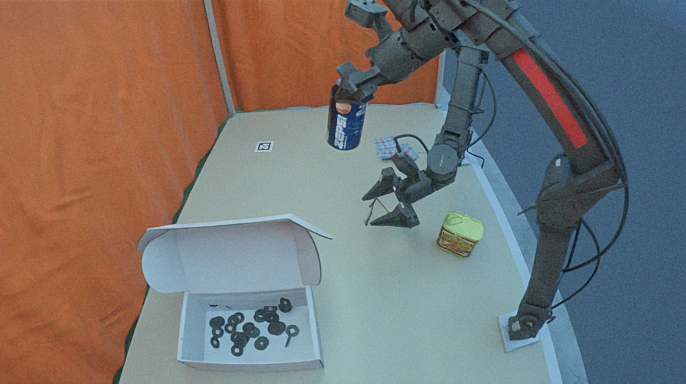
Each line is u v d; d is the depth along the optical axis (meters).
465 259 0.579
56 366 0.226
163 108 0.725
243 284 0.472
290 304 0.500
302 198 0.795
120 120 0.545
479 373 0.356
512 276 0.513
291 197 0.801
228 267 0.471
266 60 1.094
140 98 0.620
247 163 0.939
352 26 1.009
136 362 0.396
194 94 0.905
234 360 0.430
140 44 0.605
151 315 0.499
